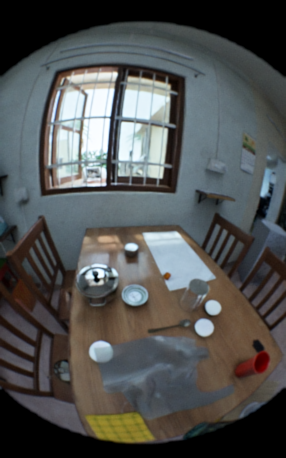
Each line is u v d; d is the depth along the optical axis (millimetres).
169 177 1004
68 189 813
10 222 732
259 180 1132
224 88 527
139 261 661
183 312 416
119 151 834
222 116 708
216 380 162
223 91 551
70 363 205
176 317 398
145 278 563
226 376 163
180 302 453
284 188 1374
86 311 386
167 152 909
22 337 240
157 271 607
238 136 822
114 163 869
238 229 750
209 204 1118
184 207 1072
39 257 567
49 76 248
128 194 914
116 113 677
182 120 733
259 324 302
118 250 726
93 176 4638
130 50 259
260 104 574
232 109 664
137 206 974
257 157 970
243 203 1229
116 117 669
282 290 1139
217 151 867
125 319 383
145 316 400
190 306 402
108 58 297
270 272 492
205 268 636
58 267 789
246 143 859
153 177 989
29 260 466
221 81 476
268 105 548
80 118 607
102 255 673
